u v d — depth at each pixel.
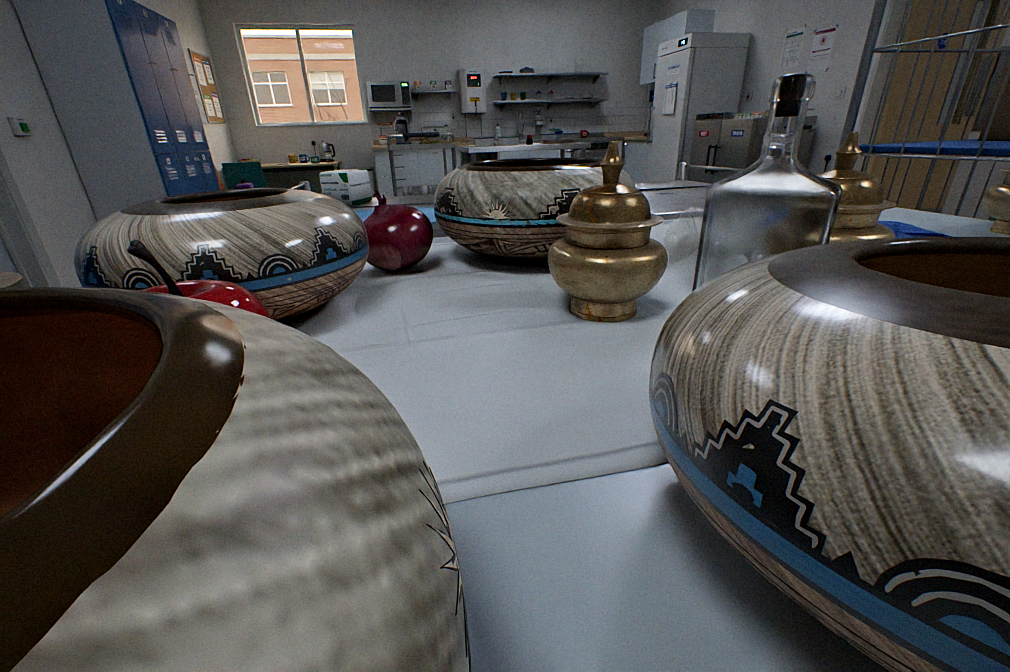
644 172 5.426
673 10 5.487
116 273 0.271
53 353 0.149
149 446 0.053
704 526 0.165
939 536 0.074
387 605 0.053
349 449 0.069
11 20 2.387
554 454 0.203
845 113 3.550
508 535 0.164
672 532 0.163
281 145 5.553
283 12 5.058
